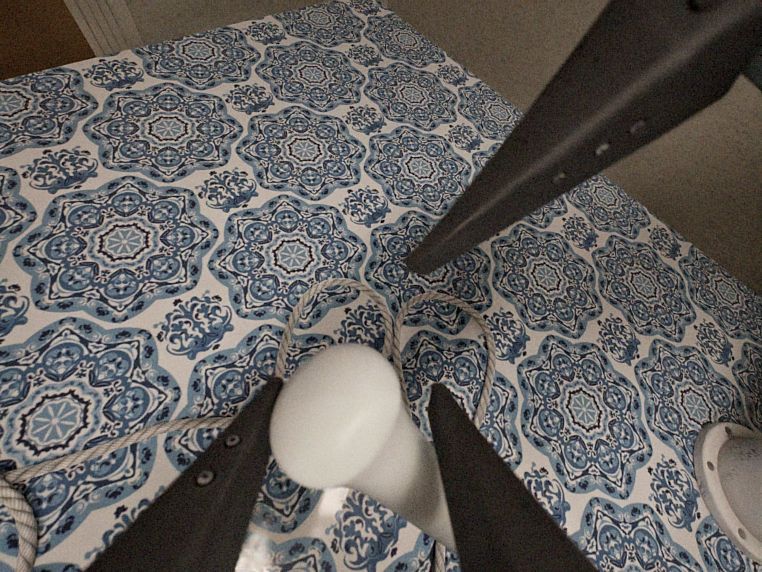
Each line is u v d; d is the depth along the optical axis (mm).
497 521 51
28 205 275
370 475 68
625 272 407
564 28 648
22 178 284
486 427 281
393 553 227
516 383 306
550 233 407
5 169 284
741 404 356
